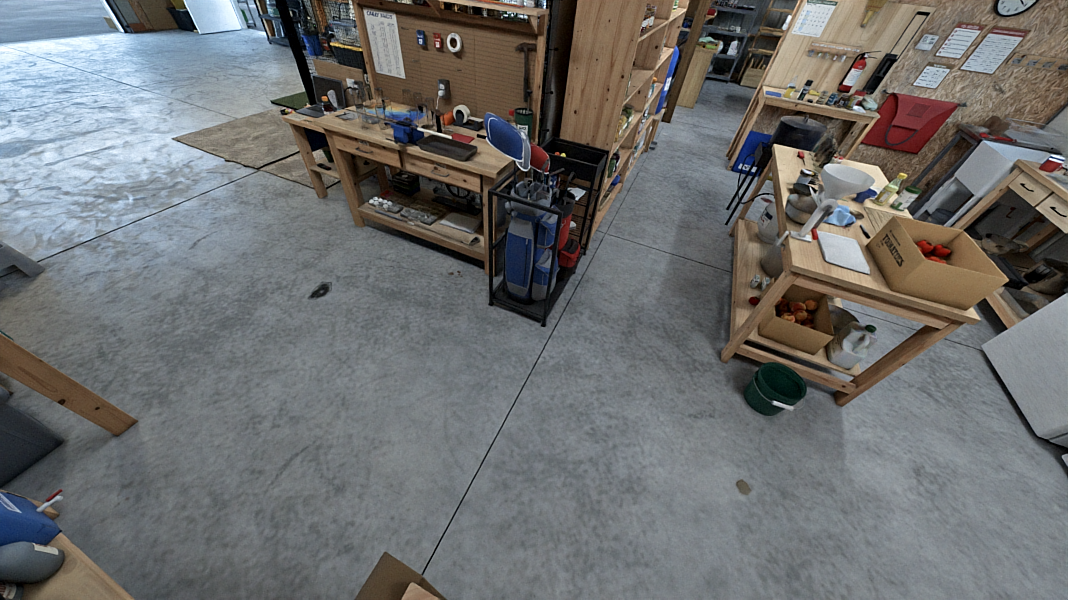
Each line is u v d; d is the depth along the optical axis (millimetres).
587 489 1721
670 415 2034
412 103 2778
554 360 2248
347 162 2957
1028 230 3315
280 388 1977
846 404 2174
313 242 2910
